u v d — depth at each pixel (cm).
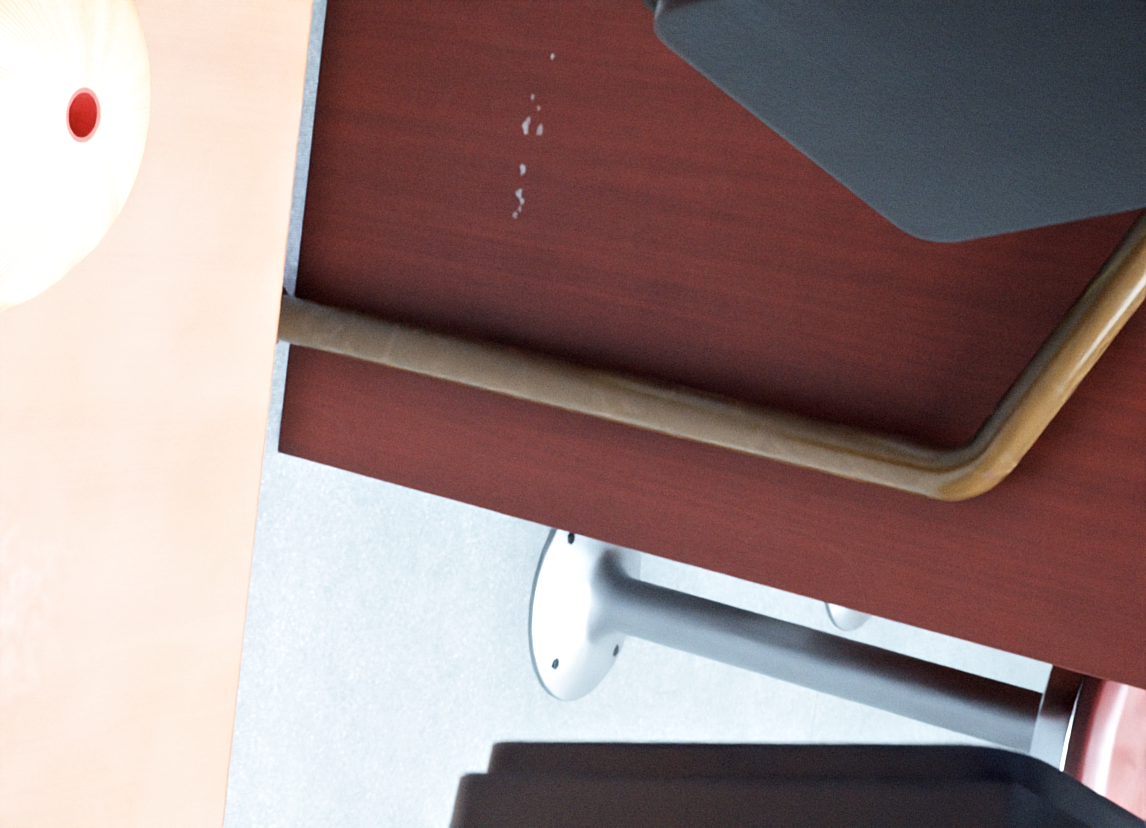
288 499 253.0
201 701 80.7
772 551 219.1
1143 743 260.5
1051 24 13.7
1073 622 203.8
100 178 59.8
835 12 14.2
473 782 13.2
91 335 73.4
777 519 218.7
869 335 213.2
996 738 274.3
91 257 72.9
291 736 260.2
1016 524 206.3
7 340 70.6
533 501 233.0
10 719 73.2
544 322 231.7
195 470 78.5
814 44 14.6
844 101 15.1
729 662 293.2
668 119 223.6
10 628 72.6
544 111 231.0
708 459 222.4
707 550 222.8
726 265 220.8
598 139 227.8
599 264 228.1
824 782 11.4
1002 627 207.3
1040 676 450.3
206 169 76.6
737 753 12.0
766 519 219.3
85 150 59.0
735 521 221.1
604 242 227.8
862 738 386.8
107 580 75.8
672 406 217.2
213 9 75.6
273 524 251.6
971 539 208.6
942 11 13.9
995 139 15.1
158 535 77.5
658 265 224.7
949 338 209.1
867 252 213.1
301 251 247.5
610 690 316.3
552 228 230.9
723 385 221.3
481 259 235.4
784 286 217.6
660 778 12.2
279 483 251.3
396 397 241.5
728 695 344.9
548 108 230.7
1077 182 15.3
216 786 82.1
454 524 279.6
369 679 270.5
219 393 78.9
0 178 57.4
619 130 226.5
